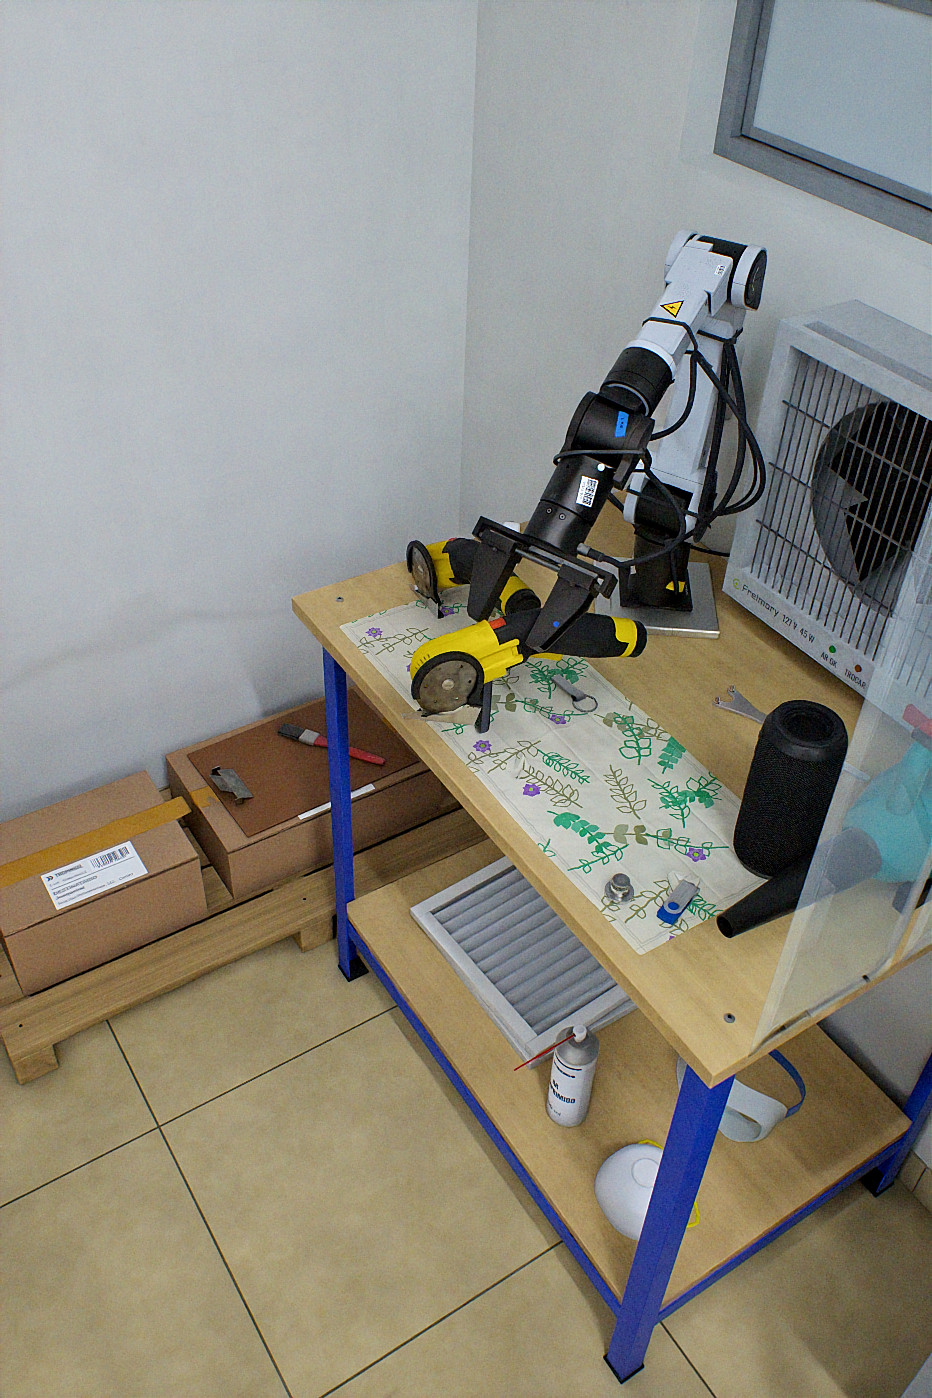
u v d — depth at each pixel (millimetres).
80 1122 1770
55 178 1512
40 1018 1810
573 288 1717
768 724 1096
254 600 2074
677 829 1232
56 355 1640
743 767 1307
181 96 1539
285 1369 1526
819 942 1129
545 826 1228
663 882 1174
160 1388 1504
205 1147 1748
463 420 2099
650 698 1389
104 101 1492
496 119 1738
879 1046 1700
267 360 1823
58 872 1832
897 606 1397
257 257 1720
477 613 1175
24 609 1836
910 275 1239
